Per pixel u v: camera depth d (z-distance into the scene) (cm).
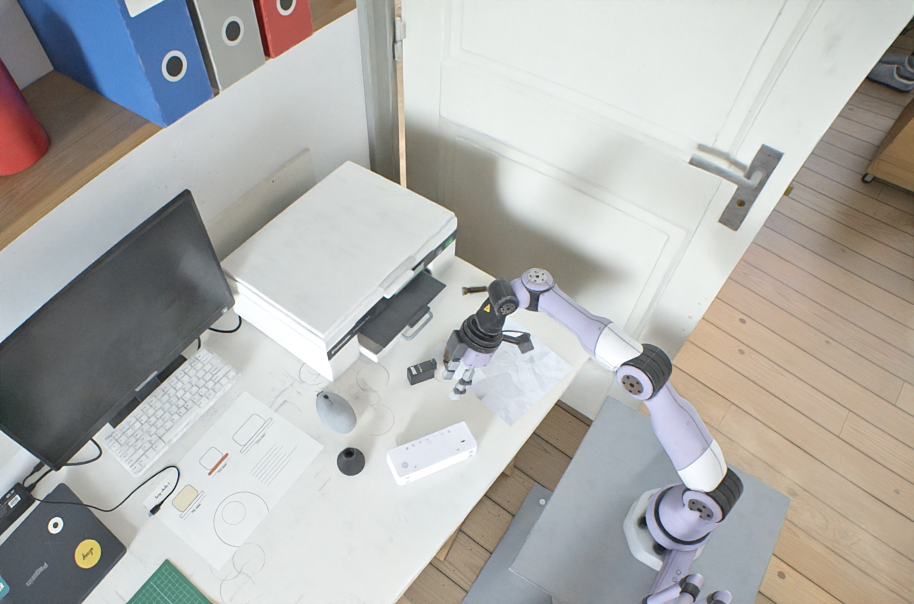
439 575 168.2
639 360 73.9
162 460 107.5
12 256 81.6
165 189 98.0
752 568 95.6
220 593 95.6
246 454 106.9
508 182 134.3
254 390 113.1
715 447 76.2
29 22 63.4
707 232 107.6
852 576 157.3
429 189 153.6
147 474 106.4
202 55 59.3
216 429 109.7
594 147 110.5
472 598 163.2
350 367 114.0
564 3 91.5
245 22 58.8
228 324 120.9
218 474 105.4
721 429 182.6
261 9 59.6
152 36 51.7
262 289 104.7
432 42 114.9
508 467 168.3
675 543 89.2
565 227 133.5
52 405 87.4
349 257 106.8
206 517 101.8
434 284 114.9
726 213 101.1
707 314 203.7
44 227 83.3
